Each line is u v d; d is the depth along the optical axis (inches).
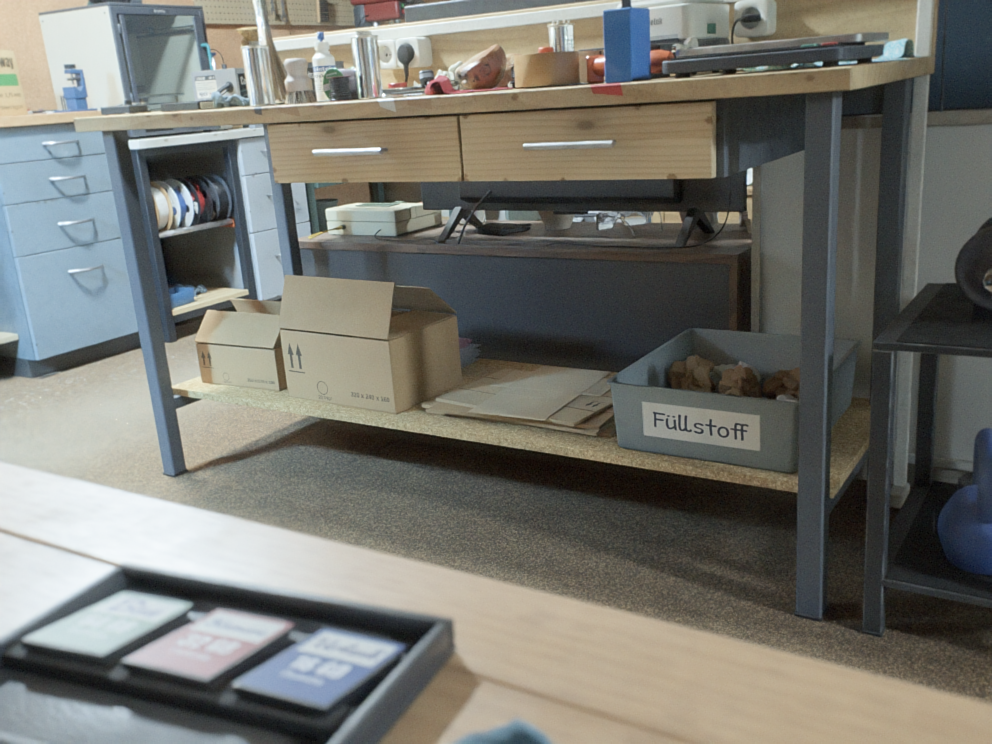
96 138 135.39
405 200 217.42
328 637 8.93
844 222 77.44
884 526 58.27
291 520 82.90
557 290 93.08
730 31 75.96
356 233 108.64
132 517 12.46
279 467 94.98
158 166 165.71
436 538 77.61
